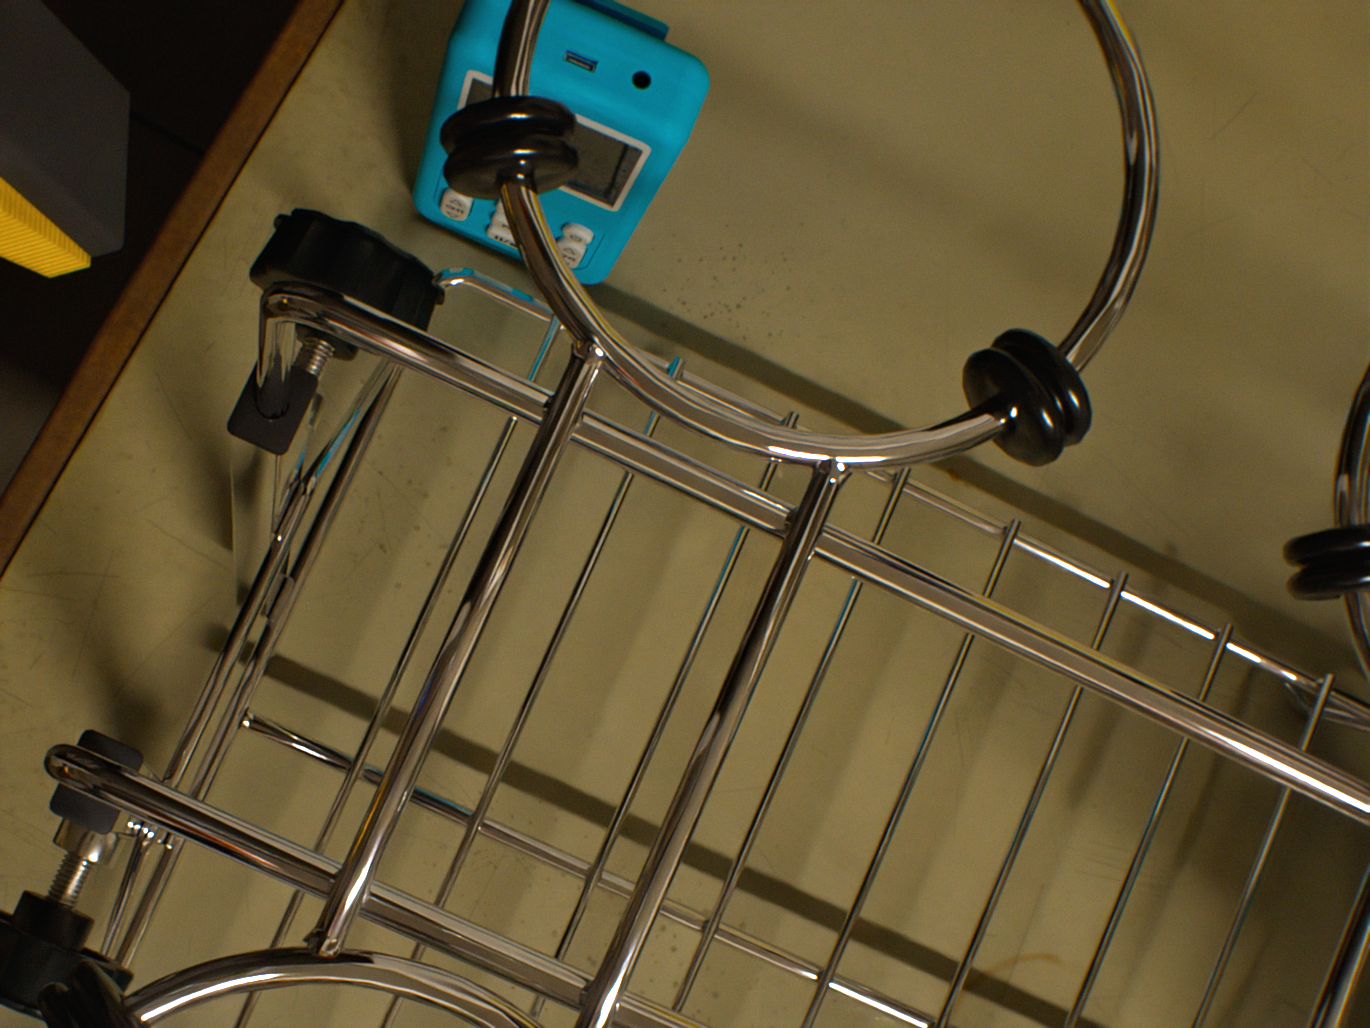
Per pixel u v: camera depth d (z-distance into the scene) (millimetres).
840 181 606
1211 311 619
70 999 245
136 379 576
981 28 615
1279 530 618
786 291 602
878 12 611
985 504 606
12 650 567
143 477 575
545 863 555
